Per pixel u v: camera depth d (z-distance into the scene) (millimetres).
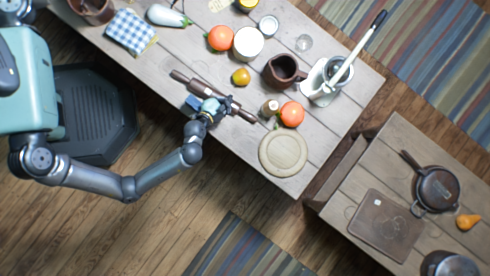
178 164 1546
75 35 2577
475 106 2795
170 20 1798
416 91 2761
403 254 2060
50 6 1810
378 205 2057
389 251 2054
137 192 1618
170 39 1852
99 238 2546
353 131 2717
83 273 2531
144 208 2577
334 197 2057
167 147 2604
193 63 1857
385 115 2740
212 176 2623
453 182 2039
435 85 2774
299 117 1791
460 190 2118
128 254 2559
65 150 2298
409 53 2766
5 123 1336
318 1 2721
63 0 1816
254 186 2645
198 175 2615
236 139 1863
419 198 2053
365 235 2046
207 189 2617
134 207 2572
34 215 2517
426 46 2778
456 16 2805
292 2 2710
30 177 1389
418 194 2053
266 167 1850
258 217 2640
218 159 2630
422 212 2096
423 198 2031
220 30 1764
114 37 1779
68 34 2573
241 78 1806
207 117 1614
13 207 2507
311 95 1837
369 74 1930
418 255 2086
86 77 2322
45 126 1401
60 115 2239
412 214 2072
